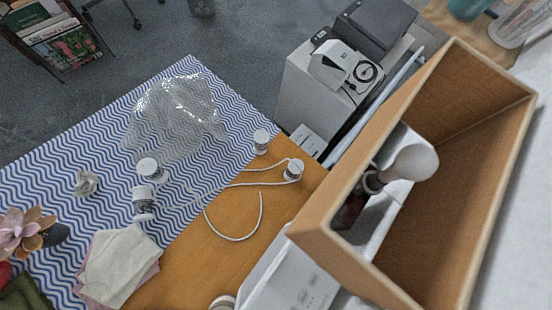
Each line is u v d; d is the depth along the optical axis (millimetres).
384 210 510
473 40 488
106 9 1662
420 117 461
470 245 230
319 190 368
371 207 593
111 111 668
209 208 628
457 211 281
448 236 265
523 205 235
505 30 475
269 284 355
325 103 1067
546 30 473
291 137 1181
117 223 572
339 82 937
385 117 325
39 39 1187
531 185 243
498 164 280
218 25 1821
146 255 534
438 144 476
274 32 1915
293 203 679
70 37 1280
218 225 617
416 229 329
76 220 558
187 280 559
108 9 1665
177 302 540
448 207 302
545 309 165
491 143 322
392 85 871
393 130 1054
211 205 632
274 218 653
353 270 234
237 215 636
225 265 586
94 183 586
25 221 464
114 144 637
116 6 1688
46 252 527
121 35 1612
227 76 1667
